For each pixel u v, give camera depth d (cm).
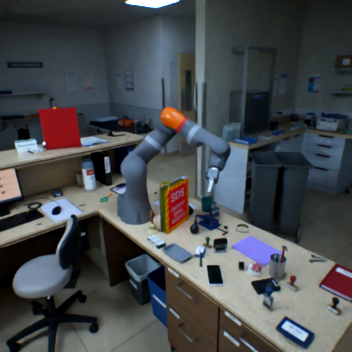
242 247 165.3
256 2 363.5
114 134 276.7
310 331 111.3
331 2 408.5
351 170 437.4
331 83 434.9
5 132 603.6
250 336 123.7
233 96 373.7
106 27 655.2
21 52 585.3
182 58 552.7
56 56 630.3
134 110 660.5
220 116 374.8
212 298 133.4
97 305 230.0
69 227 179.7
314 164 426.4
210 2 314.8
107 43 676.8
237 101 370.9
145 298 227.7
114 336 202.8
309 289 134.4
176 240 175.3
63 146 230.0
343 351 134.2
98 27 652.6
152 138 184.1
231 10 338.6
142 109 634.9
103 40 687.1
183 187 186.5
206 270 147.1
